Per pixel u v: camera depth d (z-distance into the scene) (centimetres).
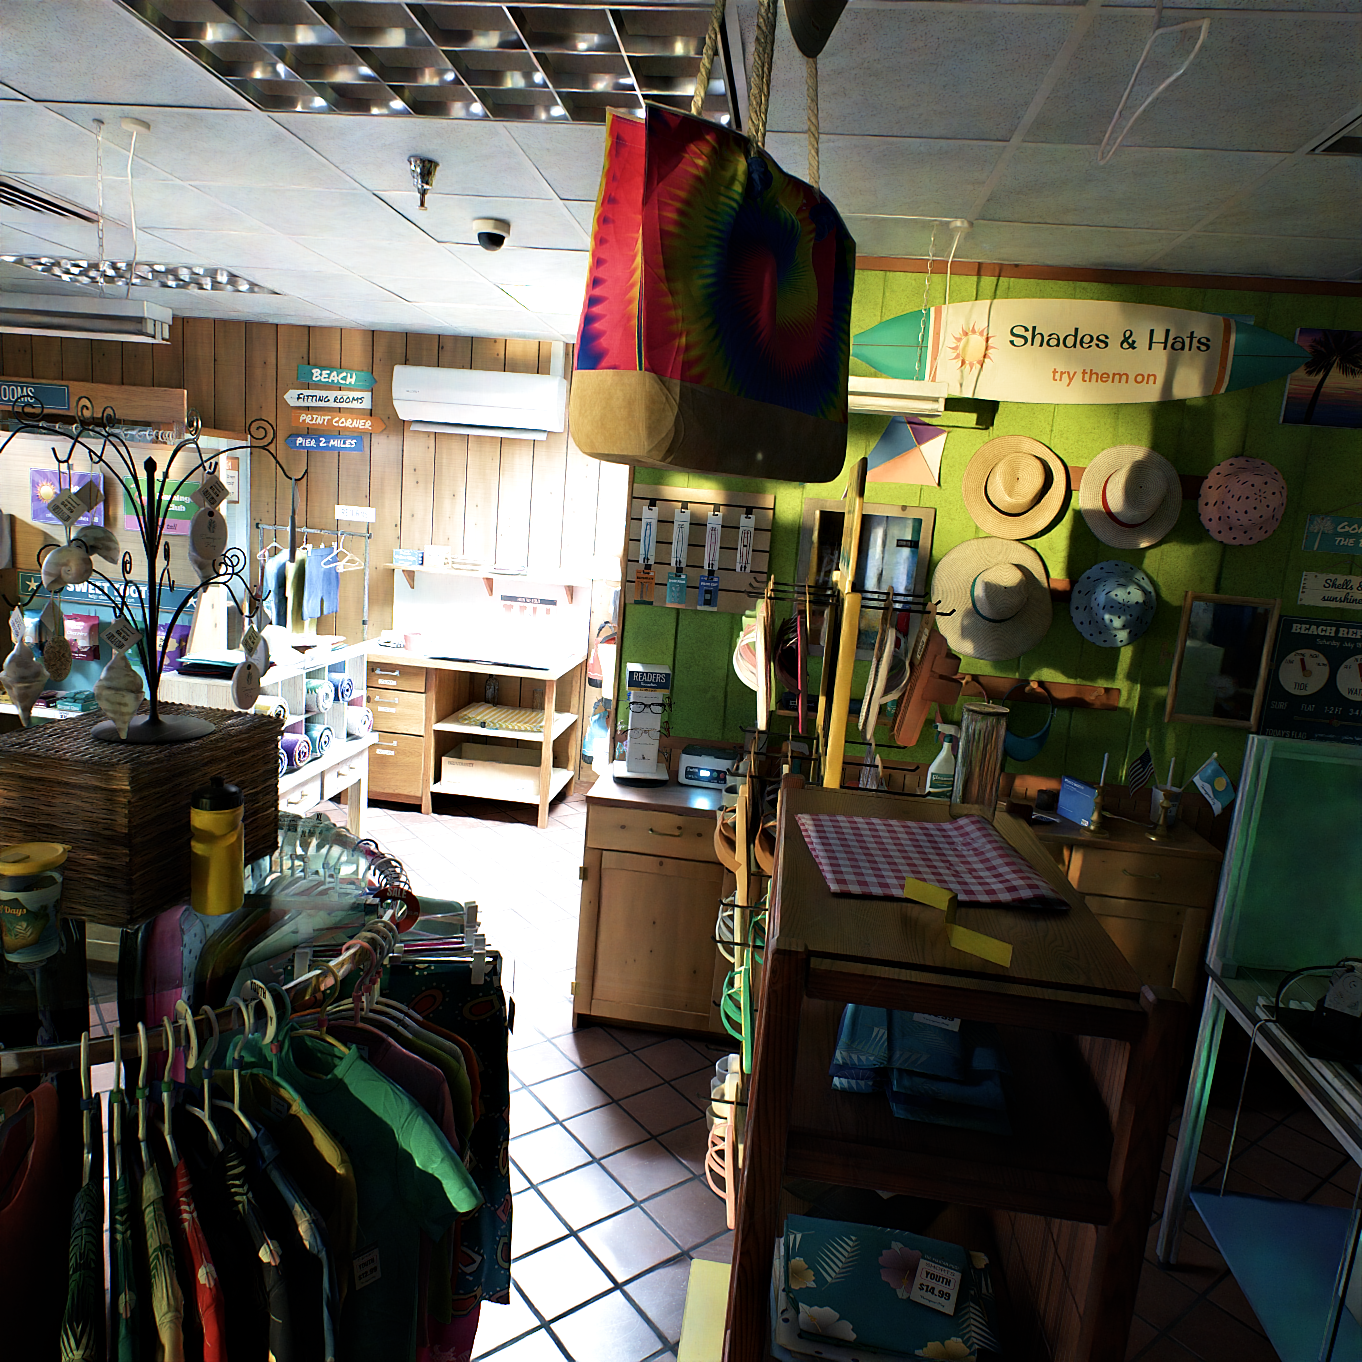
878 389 291.4
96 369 611.1
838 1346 100.6
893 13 171.8
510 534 595.6
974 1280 108.4
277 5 199.2
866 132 225.6
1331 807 234.5
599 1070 321.4
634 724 342.0
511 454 587.3
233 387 602.0
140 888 140.6
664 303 96.1
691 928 332.4
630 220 97.7
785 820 120.9
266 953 178.6
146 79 230.3
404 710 543.8
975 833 117.6
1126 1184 81.8
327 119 246.2
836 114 216.9
